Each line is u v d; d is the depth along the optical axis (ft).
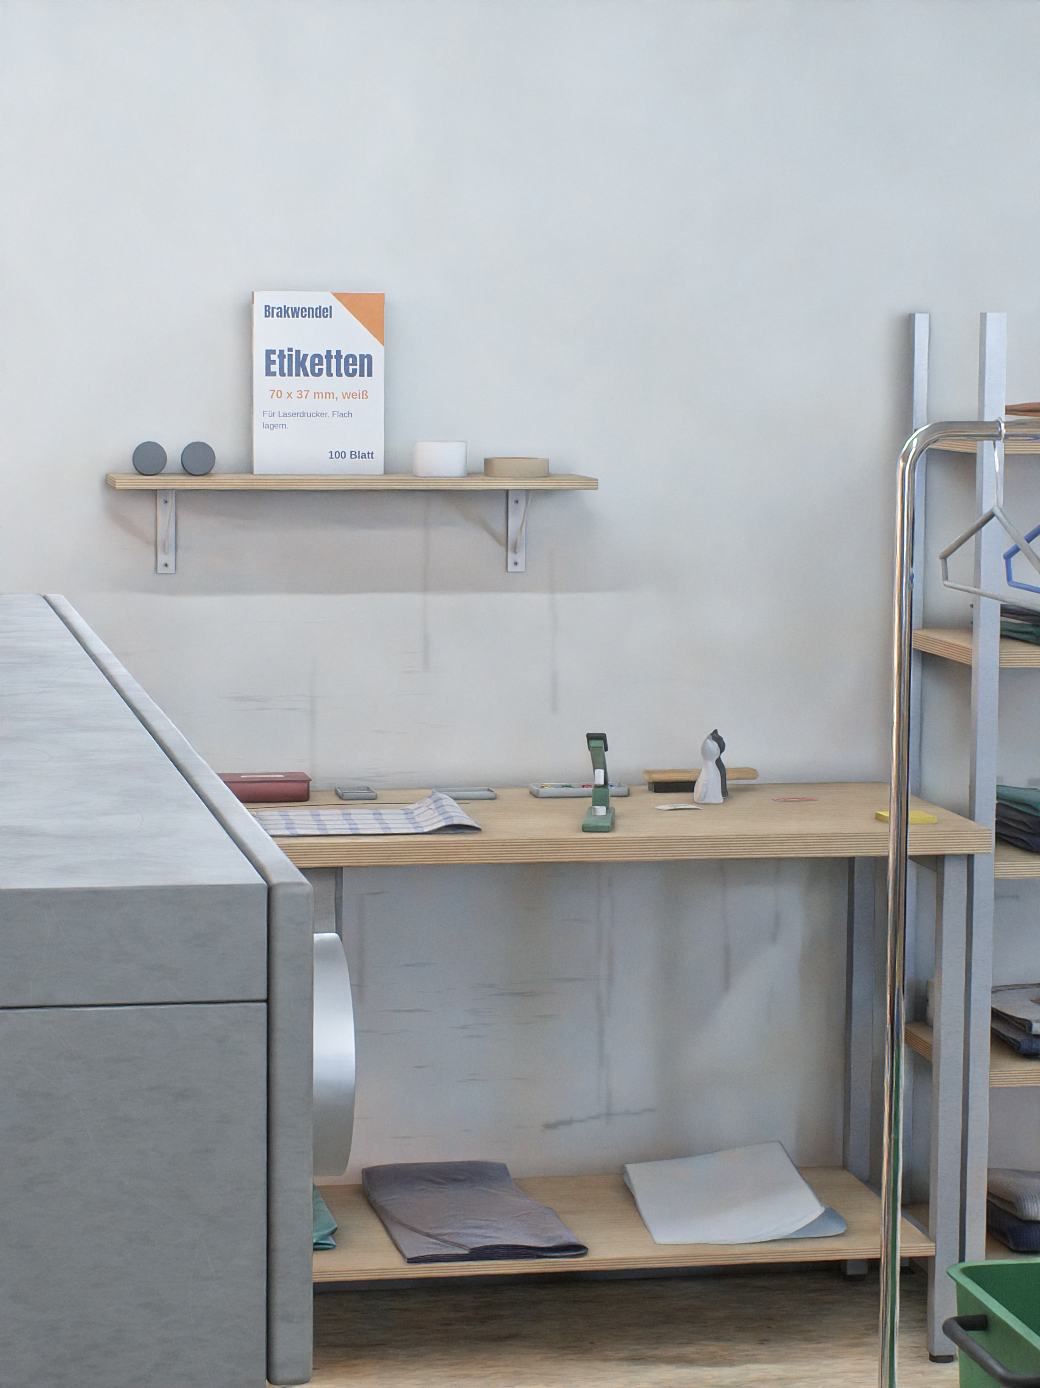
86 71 19.148
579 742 20.059
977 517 18.971
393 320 19.608
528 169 19.666
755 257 19.966
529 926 20.114
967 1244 19.308
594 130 19.715
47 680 4.525
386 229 19.549
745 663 20.199
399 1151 20.103
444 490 19.761
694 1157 19.989
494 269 19.687
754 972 20.399
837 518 20.215
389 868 19.923
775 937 20.401
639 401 19.923
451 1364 18.731
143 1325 2.916
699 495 20.045
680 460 20.003
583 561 19.956
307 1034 2.919
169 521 19.235
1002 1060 19.485
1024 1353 12.251
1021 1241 19.506
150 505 19.456
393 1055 20.039
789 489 20.143
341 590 19.708
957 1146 18.721
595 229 19.773
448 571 19.813
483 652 19.899
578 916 20.163
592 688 20.041
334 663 19.743
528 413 19.808
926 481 20.294
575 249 19.763
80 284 19.259
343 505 19.661
